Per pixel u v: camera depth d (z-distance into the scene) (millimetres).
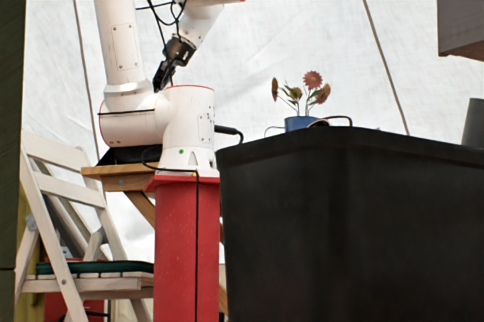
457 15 1230
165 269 2631
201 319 2608
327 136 1556
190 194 2647
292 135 1587
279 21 3456
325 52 3503
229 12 3462
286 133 1597
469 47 1225
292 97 3442
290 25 3459
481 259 1687
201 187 2658
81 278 3113
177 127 2693
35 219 3139
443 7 1248
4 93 725
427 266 1619
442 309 1629
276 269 1603
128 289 3058
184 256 2622
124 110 2737
